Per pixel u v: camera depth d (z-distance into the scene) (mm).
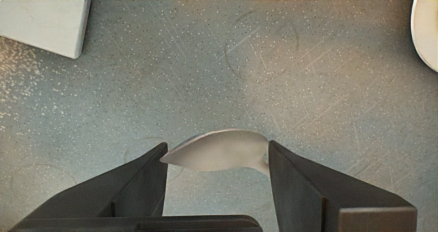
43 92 192
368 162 244
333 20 186
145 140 215
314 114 217
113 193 89
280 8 180
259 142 153
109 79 191
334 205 80
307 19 184
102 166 223
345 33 191
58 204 82
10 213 236
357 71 204
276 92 206
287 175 119
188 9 175
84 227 70
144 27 178
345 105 216
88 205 81
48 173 221
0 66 182
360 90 211
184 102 204
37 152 212
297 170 108
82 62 185
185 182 237
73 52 172
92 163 221
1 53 178
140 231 71
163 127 211
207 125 214
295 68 199
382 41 195
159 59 188
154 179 125
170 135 215
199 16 178
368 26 190
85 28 173
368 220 78
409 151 242
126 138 213
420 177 257
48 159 216
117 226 70
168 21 178
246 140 154
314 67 200
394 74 208
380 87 211
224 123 214
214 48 188
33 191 228
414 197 268
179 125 212
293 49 193
